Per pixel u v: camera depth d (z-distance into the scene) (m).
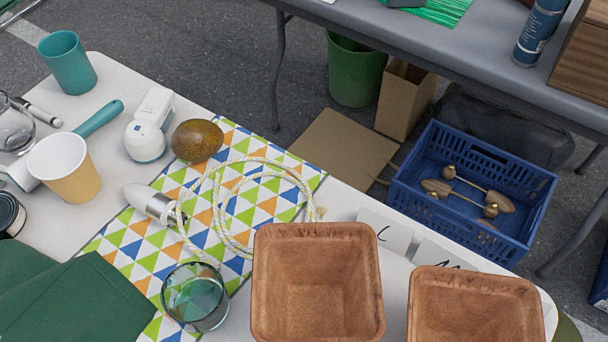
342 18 1.035
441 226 1.410
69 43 0.873
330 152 1.672
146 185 0.732
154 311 0.649
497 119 1.528
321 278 0.654
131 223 0.733
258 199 0.751
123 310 0.649
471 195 1.572
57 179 0.677
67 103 0.883
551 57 0.926
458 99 1.591
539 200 1.453
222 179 0.775
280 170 0.783
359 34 1.096
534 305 0.518
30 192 0.770
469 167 1.573
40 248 0.712
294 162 0.788
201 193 0.761
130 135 0.756
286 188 0.763
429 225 1.446
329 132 1.724
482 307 0.570
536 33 0.841
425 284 0.557
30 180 0.744
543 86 0.881
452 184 1.598
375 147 1.679
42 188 0.774
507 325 0.554
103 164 0.800
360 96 1.751
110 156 0.809
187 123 0.747
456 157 1.576
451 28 0.978
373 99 1.801
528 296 0.529
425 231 0.715
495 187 1.564
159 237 0.718
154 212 0.700
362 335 0.541
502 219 1.518
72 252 0.707
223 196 0.757
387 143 1.688
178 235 0.719
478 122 1.562
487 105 1.565
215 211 0.732
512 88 0.908
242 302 0.658
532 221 1.368
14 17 2.157
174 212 0.702
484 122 1.551
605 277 1.318
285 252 0.609
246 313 0.649
